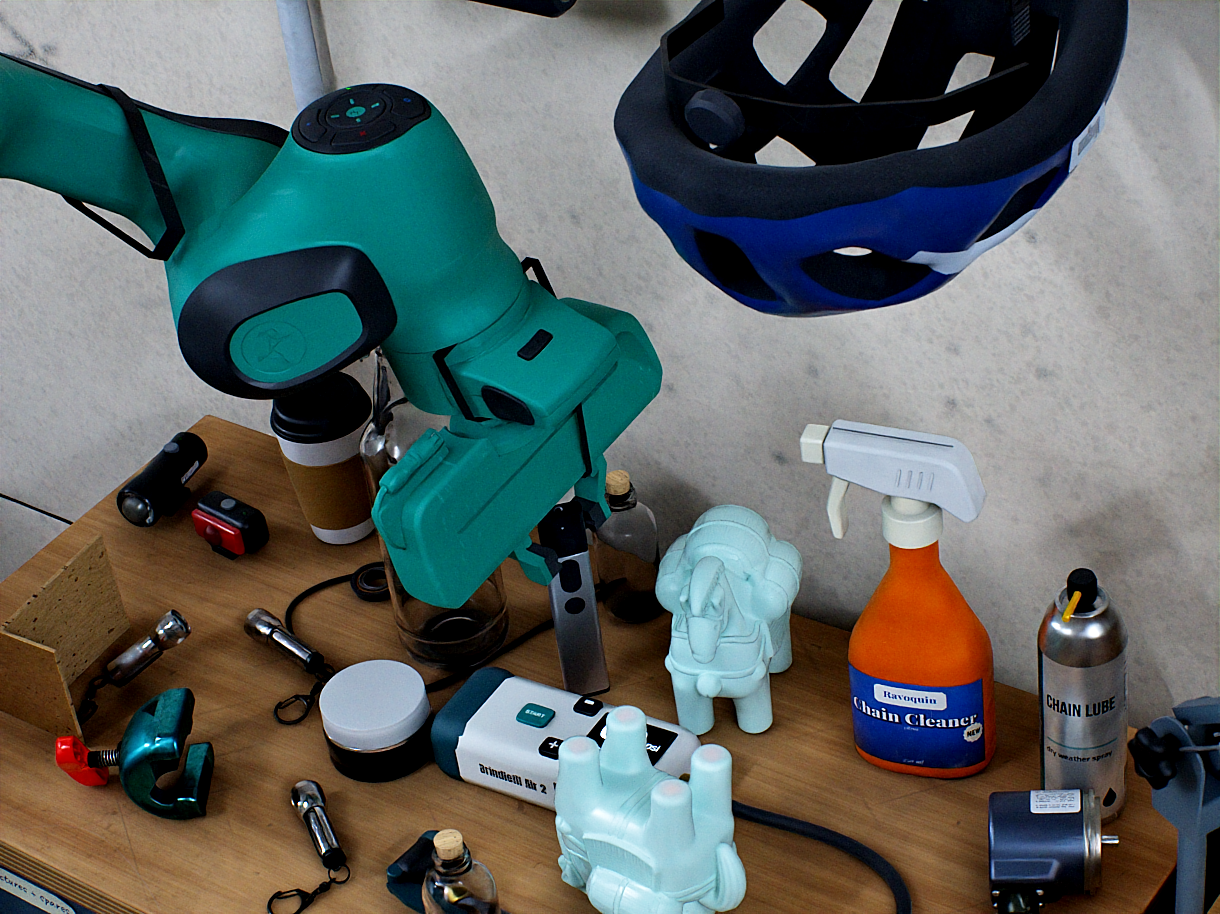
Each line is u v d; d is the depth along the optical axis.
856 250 1.579
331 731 1.603
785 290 1.201
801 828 1.518
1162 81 1.384
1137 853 1.488
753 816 1.521
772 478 1.730
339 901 1.535
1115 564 1.595
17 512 2.313
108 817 1.614
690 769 1.548
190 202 1.455
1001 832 1.441
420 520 1.476
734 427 1.725
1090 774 1.482
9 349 2.180
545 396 1.427
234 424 1.934
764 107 1.158
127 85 1.896
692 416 1.742
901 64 1.352
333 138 1.379
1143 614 1.604
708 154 1.187
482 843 1.560
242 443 1.914
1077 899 1.466
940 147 1.183
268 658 1.718
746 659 1.562
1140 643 1.618
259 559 1.803
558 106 1.657
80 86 1.447
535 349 1.444
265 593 1.772
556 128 1.668
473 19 1.657
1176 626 1.593
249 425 2.037
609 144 1.649
